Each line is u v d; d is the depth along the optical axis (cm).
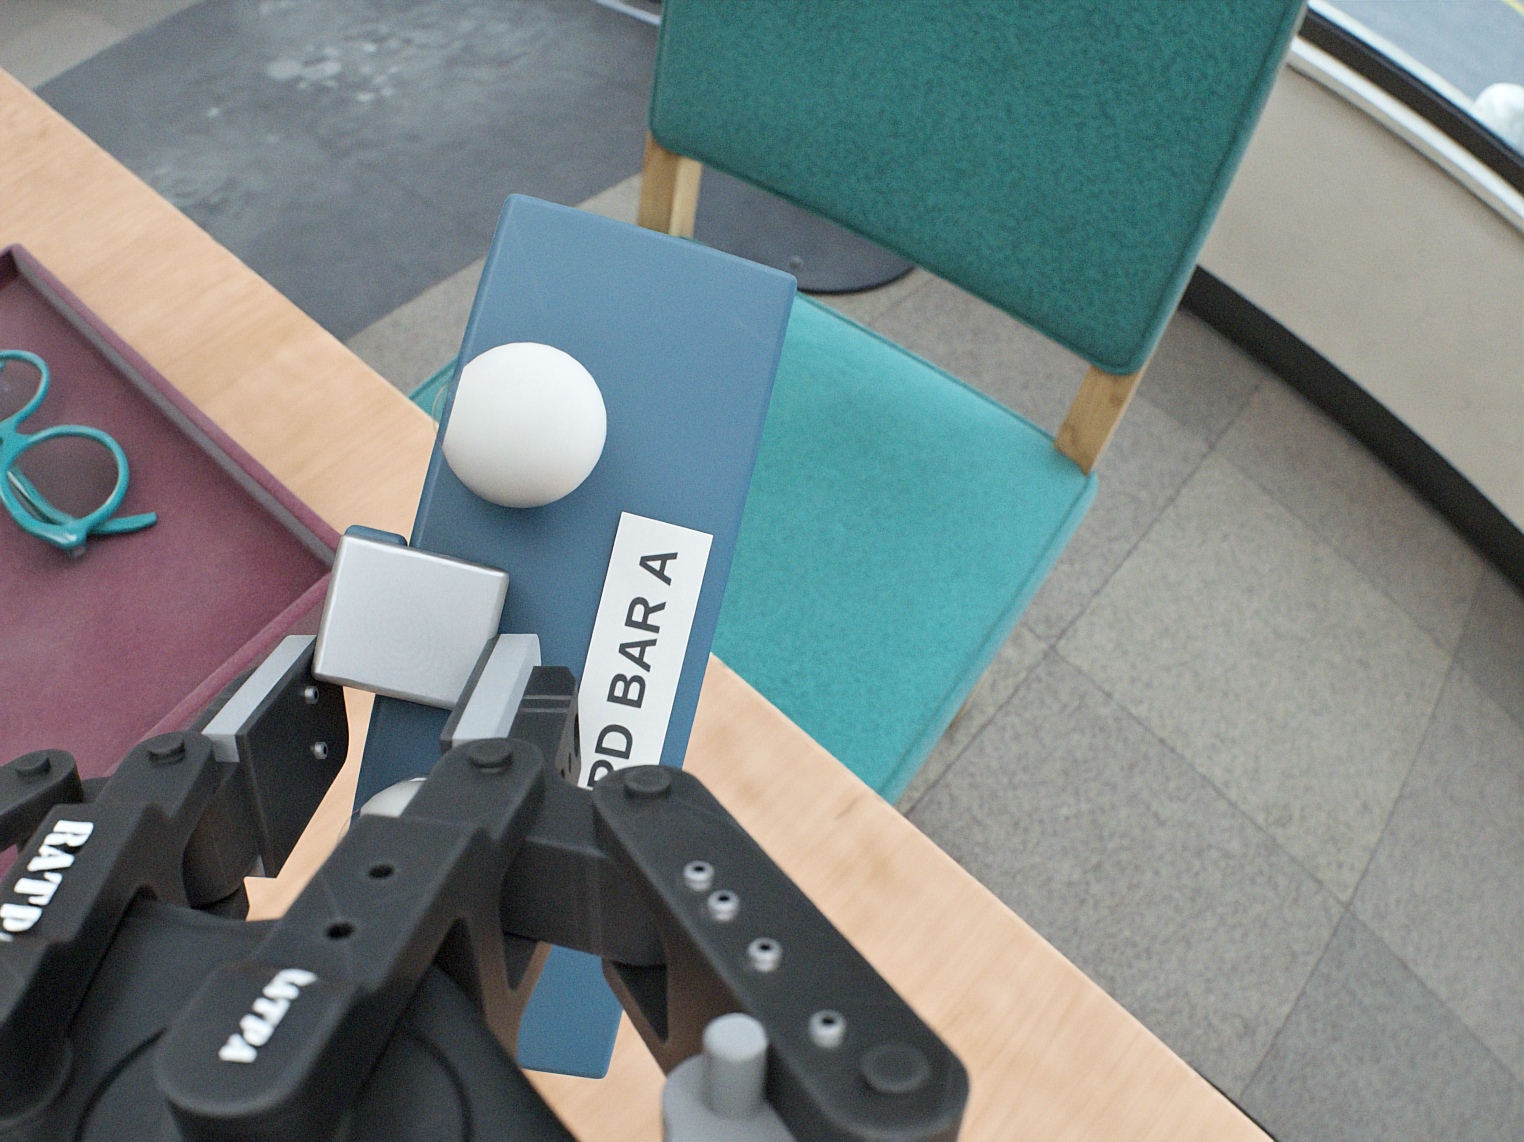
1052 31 52.3
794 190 72.0
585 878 11.4
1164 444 141.9
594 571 17.8
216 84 183.5
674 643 18.2
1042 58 53.9
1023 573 69.9
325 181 163.5
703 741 32.3
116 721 30.9
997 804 113.6
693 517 18.1
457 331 144.7
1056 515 72.4
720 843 10.5
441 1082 7.6
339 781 31.0
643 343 17.6
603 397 17.6
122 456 34.9
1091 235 60.3
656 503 18.0
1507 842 113.0
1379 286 125.9
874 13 58.6
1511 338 111.8
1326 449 145.2
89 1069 7.4
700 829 10.7
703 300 17.8
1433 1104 95.9
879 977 8.6
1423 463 137.7
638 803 11.2
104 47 198.0
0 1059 6.5
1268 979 104.2
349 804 30.7
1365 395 139.6
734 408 18.1
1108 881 109.6
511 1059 8.2
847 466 72.4
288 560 34.0
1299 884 109.8
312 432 37.6
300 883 29.4
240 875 13.0
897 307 151.6
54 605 32.8
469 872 9.7
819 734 62.2
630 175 165.3
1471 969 104.2
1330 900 108.9
